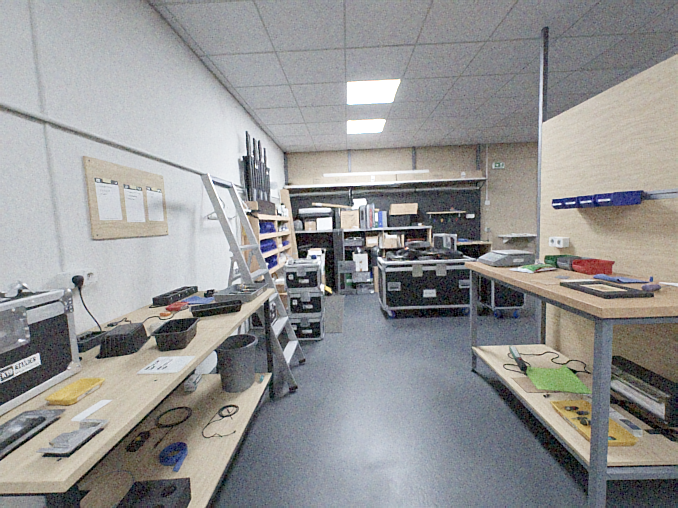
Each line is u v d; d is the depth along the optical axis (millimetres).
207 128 2695
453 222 6018
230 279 2181
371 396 2122
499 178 5999
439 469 1480
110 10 1605
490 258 2172
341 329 3470
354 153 6010
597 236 1898
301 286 3122
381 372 2455
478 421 1818
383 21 2198
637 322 1135
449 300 3752
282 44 2431
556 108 4128
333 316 3968
